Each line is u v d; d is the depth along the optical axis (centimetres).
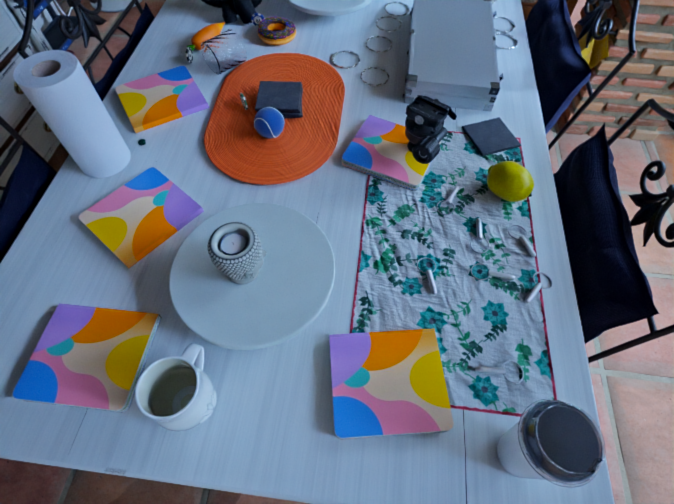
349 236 82.5
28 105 166.1
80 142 81.3
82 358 67.5
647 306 69.1
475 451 62.6
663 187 189.9
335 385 65.5
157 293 75.7
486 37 106.6
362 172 90.8
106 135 83.9
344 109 101.7
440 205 86.5
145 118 97.1
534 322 73.2
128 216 82.2
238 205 78.6
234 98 101.6
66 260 79.2
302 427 64.2
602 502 59.3
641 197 81.5
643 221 79.7
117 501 124.9
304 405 65.8
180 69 106.1
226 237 64.3
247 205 78.5
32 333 71.7
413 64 100.6
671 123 209.5
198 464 61.4
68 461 61.5
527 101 103.7
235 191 88.2
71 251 80.2
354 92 105.0
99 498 125.3
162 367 59.8
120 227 80.9
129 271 78.0
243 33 117.8
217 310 67.4
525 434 50.7
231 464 61.5
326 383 67.6
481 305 74.9
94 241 81.4
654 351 150.1
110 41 244.6
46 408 65.3
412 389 65.2
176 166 91.7
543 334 72.1
